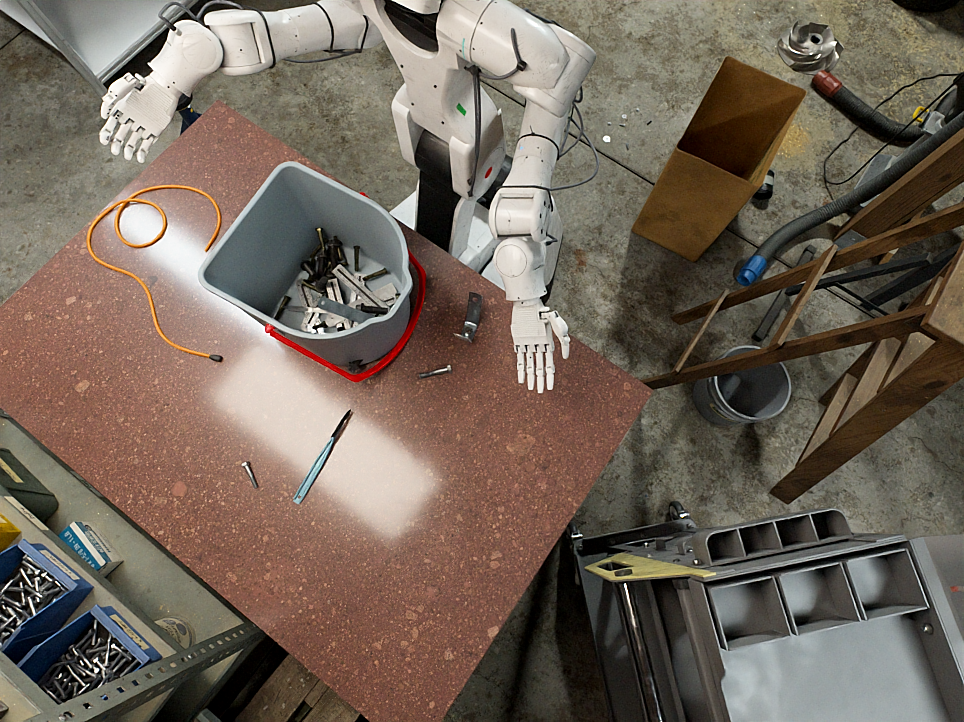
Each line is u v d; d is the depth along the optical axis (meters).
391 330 1.153
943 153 1.697
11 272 2.122
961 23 2.560
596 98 2.402
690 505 1.923
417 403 1.228
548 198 1.030
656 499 1.927
